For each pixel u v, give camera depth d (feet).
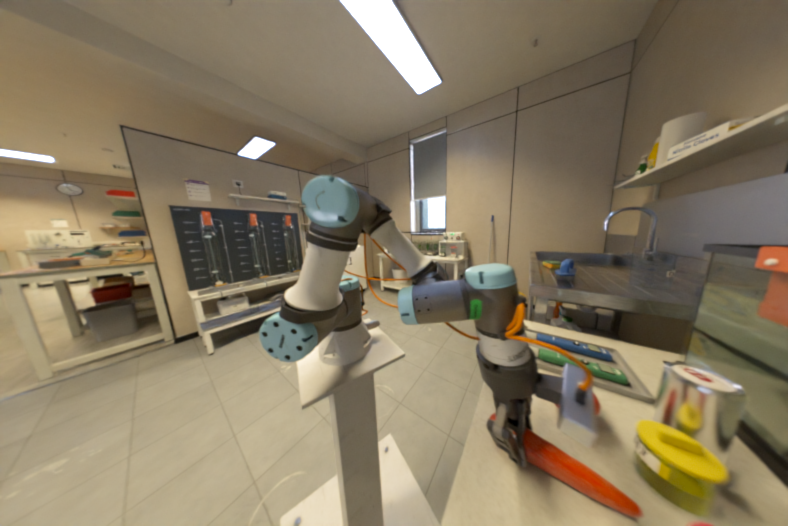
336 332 1.321
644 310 1.658
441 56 5.295
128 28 4.398
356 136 9.629
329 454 2.656
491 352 0.761
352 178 12.149
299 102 7.025
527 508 0.694
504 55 5.310
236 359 4.723
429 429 2.958
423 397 3.526
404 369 4.249
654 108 3.906
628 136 4.922
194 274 5.588
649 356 1.480
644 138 4.181
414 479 2.338
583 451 0.865
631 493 0.726
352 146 10.167
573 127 5.847
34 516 2.128
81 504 2.215
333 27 4.480
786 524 0.643
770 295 0.892
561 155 6.108
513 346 0.721
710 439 0.732
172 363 4.630
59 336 6.034
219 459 2.627
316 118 8.033
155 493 2.295
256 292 7.029
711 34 2.706
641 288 1.959
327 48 4.988
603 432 0.943
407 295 0.812
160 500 2.233
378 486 1.675
